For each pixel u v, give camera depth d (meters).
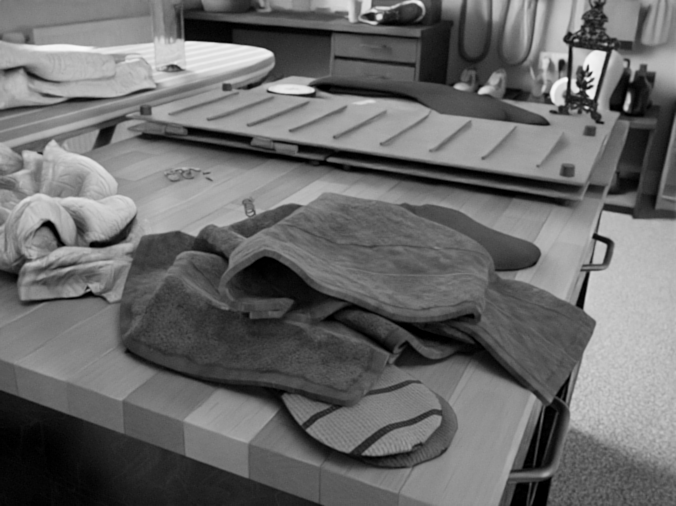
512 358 0.436
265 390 0.421
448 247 0.518
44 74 0.951
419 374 0.441
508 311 0.488
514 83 3.636
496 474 0.359
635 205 3.183
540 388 0.428
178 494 0.462
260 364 0.408
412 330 0.471
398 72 3.360
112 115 0.993
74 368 0.436
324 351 0.409
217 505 0.450
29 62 0.912
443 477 0.356
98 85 1.023
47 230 0.503
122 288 0.521
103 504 0.502
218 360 0.425
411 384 0.400
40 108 0.938
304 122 0.899
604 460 1.682
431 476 0.356
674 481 1.621
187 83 1.141
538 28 3.494
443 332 0.446
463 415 0.404
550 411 1.186
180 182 0.775
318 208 0.545
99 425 0.471
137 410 0.405
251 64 1.323
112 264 0.517
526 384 0.427
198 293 0.438
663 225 3.141
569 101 1.067
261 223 0.572
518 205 0.736
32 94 0.942
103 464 0.485
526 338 0.465
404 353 0.463
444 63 3.668
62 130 0.915
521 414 0.406
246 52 1.457
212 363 0.424
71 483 0.509
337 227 0.530
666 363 2.086
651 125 3.024
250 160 0.860
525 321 0.484
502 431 0.391
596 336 2.221
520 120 1.000
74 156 0.626
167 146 0.907
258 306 0.413
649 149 3.075
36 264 0.488
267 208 0.707
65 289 0.513
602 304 2.423
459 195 0.760
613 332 2.247
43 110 0.927
